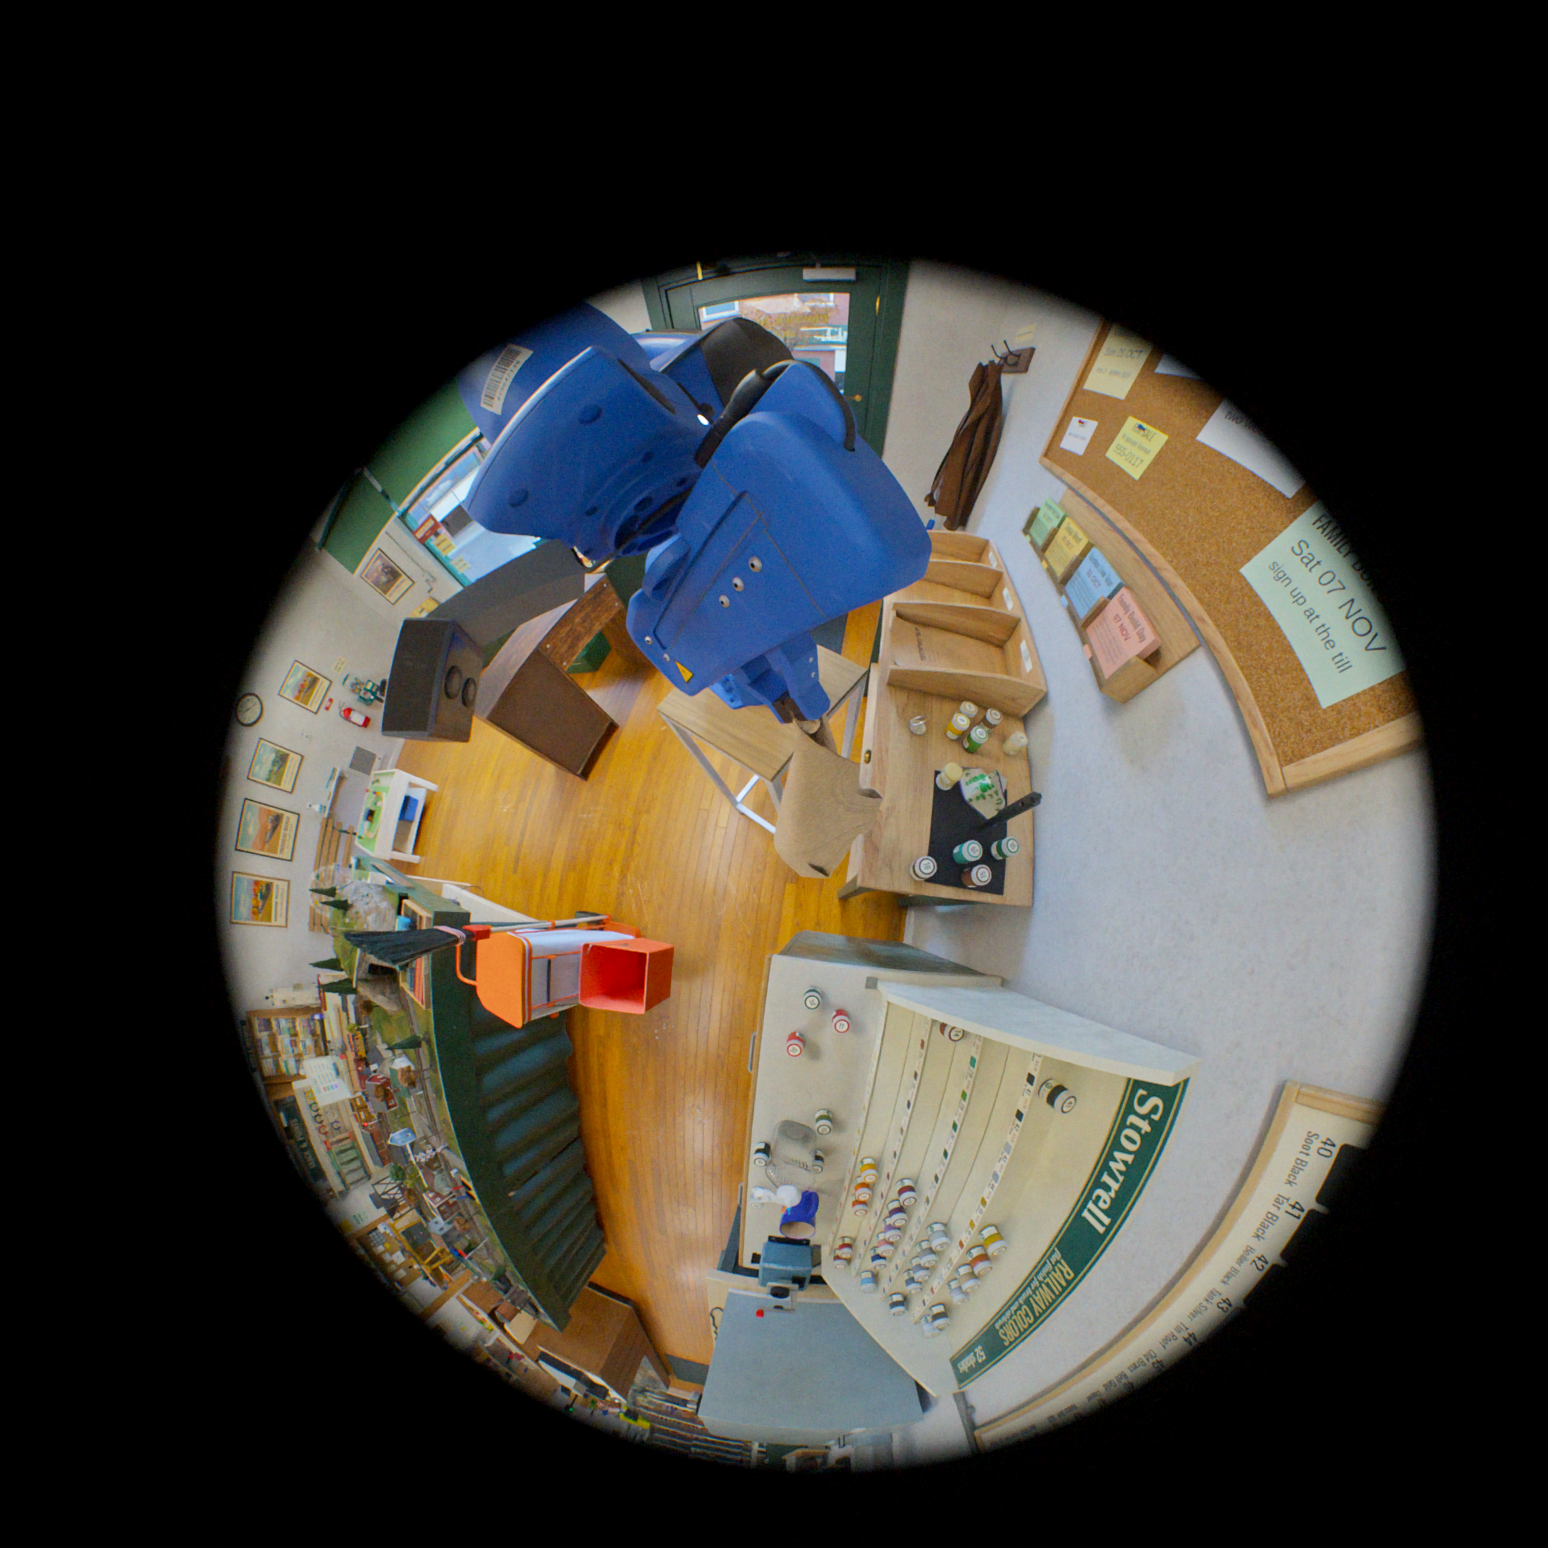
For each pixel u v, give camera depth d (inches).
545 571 2.13
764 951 53.33
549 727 41.94
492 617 2.00
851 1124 20.03
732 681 21.09
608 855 55.30
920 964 28.28
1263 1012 3.35
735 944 53.37
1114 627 9.99
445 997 19.92
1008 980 22.07
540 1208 22.61
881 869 20.35
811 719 6.09
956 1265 9.11
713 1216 41.53
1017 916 22.71
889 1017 20.45
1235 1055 3.89
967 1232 10.05
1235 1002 4.69
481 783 57.51
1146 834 10.96
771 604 3.47
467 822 55.45
